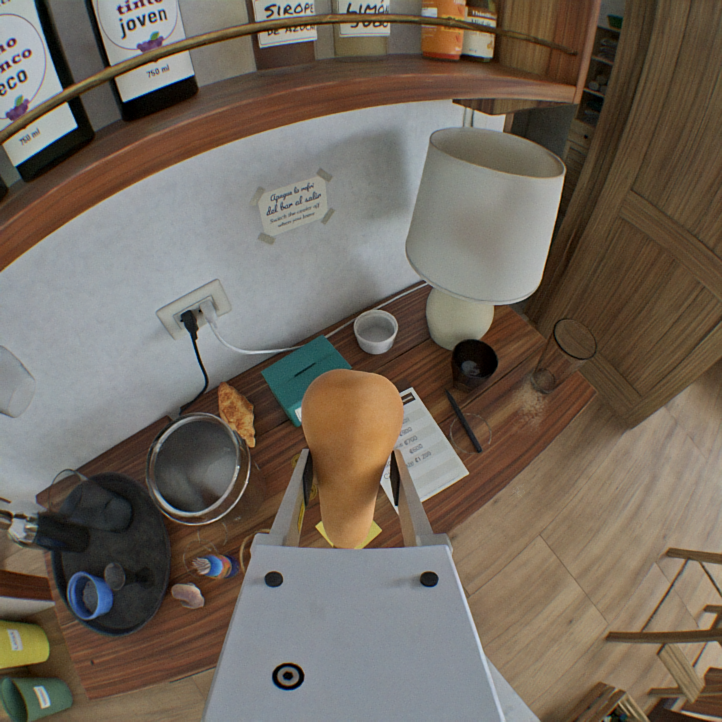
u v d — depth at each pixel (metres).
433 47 0.249
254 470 0.470
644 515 1.114
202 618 0.390
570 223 1.258
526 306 1.792
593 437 1.377
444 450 0.545
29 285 0.278
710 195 0.604
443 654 0.063
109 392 0.477
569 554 1.087
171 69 0.162
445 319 0.586
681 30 0.330
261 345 0.636
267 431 0.581
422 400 0.602
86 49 0.152
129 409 0.532
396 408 0.198
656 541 1.028
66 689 0.641
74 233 0.285
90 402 0.461
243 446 0.414
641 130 0.705
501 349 0.659
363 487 0.187
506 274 0.410
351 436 0.183
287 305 0.600
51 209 0.121
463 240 0.393
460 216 0.373
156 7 0.116
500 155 0.442
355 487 0.185
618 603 0.912
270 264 0.511
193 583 0.423
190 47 0.111
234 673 0.055
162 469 0.413
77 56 0.151
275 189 0.417
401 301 0.744
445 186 0.363
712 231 0.658
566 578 1.030
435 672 0.058
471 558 1.136
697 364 0.905
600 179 1.003
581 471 1.290
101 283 0.353
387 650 0.065
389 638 0.069
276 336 0.643
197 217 0.381
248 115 0.156
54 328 0.339
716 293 0.731
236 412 0.558
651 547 1.019
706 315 0.807
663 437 1.320
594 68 1.467
